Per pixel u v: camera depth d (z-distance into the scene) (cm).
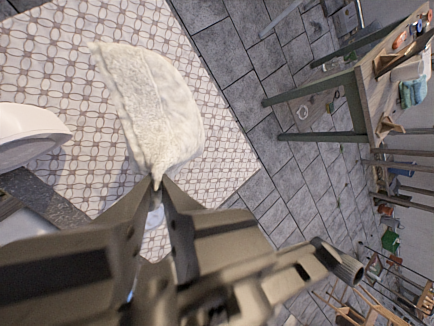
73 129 26.0
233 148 39.7
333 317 257.5
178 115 13.3
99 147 27.9
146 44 28.6
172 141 11.9
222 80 113.4
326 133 102.9
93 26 25.1
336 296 249.9
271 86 132.7
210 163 37.6
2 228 24.7
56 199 26.4
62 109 25.0
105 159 28.5
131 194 7.8
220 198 40.3
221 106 36.7
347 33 165.1
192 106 14.4
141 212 7.8
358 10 157.7
